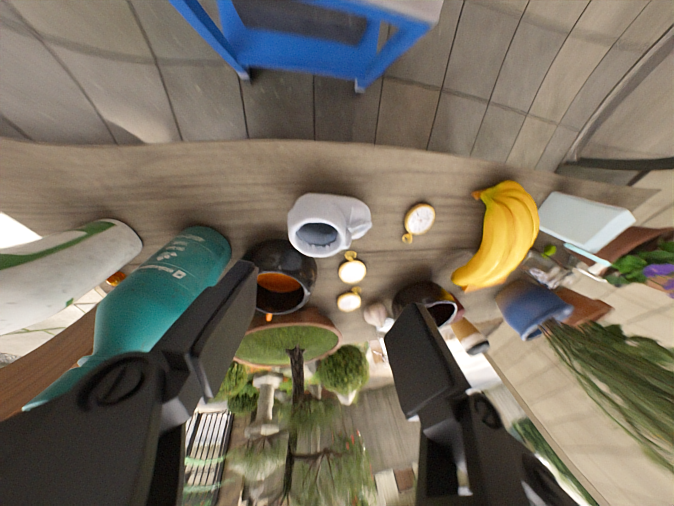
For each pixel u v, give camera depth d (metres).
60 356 0.230
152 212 0.189
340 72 0.489
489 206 0.217
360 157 0.198
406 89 0.686
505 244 0.206
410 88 0.685
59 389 0.075
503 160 0.949
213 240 0.202
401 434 2.714
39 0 0.423
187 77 0.539
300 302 0.244
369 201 0.233
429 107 0.740
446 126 0.800
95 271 0.147
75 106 0.520
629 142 0.994
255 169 0.186
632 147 1.022
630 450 0.798
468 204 0.262
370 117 0.735
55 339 0.250
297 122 0.702
